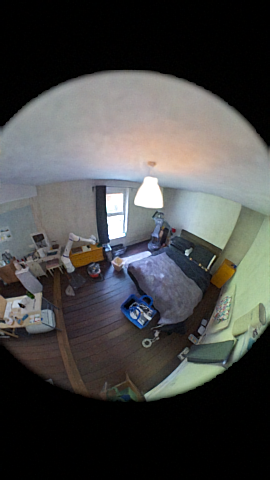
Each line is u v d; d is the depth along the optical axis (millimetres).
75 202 2030
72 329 1014
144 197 749
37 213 1560
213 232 1889
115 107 117
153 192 727
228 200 1341
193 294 1209
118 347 869
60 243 2228
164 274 1646
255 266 673
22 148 156
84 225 2443
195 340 790
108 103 98
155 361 618
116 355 736
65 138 238
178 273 1691
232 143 110
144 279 1664
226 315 633
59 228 2057
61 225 2060
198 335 859
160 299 1308
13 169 279
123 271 2559
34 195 1256
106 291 1938
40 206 1546
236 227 1454
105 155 552
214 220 1804
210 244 1963
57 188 1620
